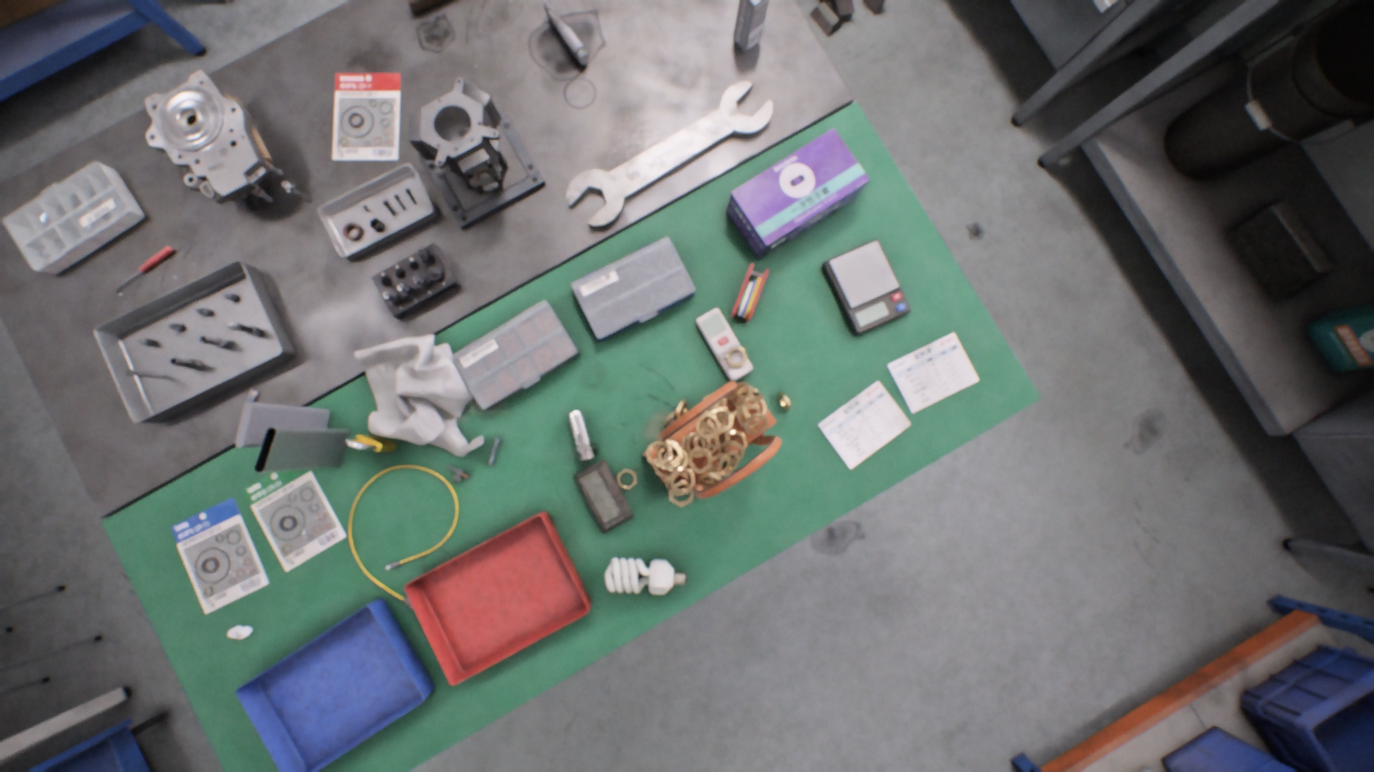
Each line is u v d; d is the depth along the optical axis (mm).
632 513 817
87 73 1726
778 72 872
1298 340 1478
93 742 1367
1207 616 1616
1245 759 1359
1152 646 1609
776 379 837
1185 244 1496
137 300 843
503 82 870
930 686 1599
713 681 1598
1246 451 1651
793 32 877
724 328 824
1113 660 1606
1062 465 1646
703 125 851
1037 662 1605
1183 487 1643
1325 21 1153
